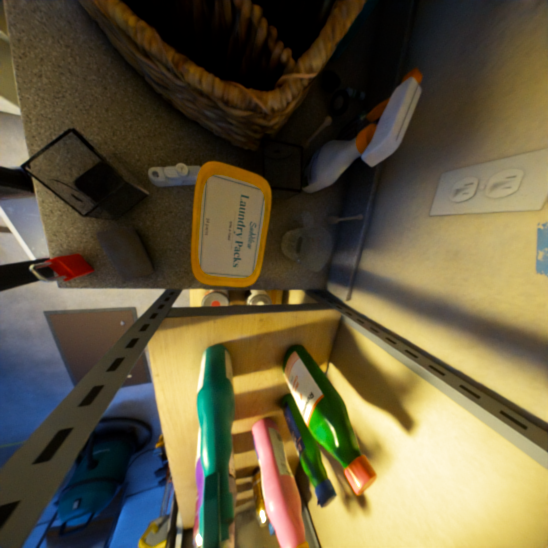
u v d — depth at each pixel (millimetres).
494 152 185
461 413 210
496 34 175
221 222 227
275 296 823
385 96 304
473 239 206
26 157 668
